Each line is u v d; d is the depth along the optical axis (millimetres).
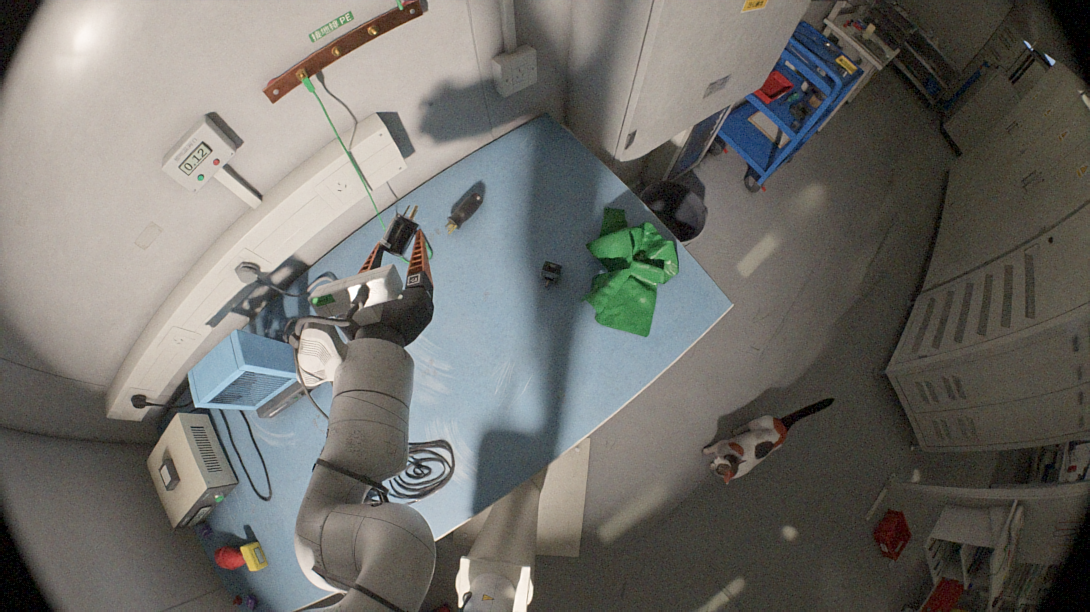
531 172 750
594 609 1099
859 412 1310
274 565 483
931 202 1742
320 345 243
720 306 659
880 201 1700
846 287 1511
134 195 257
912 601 824
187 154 287
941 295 1142
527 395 613
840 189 1707
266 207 463
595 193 733
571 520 1219
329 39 348
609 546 1192
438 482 562
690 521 1212
